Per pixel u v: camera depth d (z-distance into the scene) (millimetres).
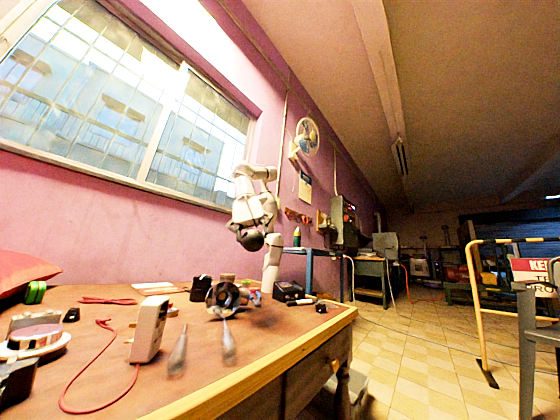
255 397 264
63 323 298
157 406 165
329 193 2559
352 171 3734
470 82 1997
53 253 540
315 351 398
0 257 326
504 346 1243
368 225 4353
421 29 1568
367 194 4688
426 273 5357
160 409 162
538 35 1439
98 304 423
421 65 1891
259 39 1629
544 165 2989
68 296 444
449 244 5443
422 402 711
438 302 2858
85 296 430
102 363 215
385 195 5827
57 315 261
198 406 177
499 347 1229
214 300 426
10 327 210
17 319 217
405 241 6517
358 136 3165
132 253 724
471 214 5179
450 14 1424
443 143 3120
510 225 4601
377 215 4875
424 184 4802
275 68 1751
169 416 156
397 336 1429
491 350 1185
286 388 309
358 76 2100
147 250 770
